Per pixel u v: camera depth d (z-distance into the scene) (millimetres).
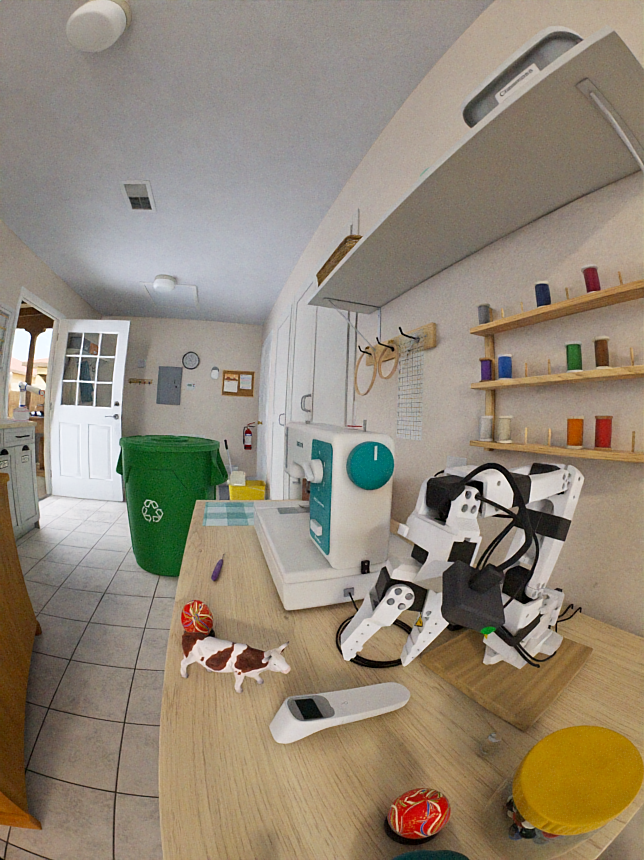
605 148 259
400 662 302
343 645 208
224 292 3366
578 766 66
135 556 1668
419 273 840
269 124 1105
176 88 785
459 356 750
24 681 402
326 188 1640
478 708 210
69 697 497
